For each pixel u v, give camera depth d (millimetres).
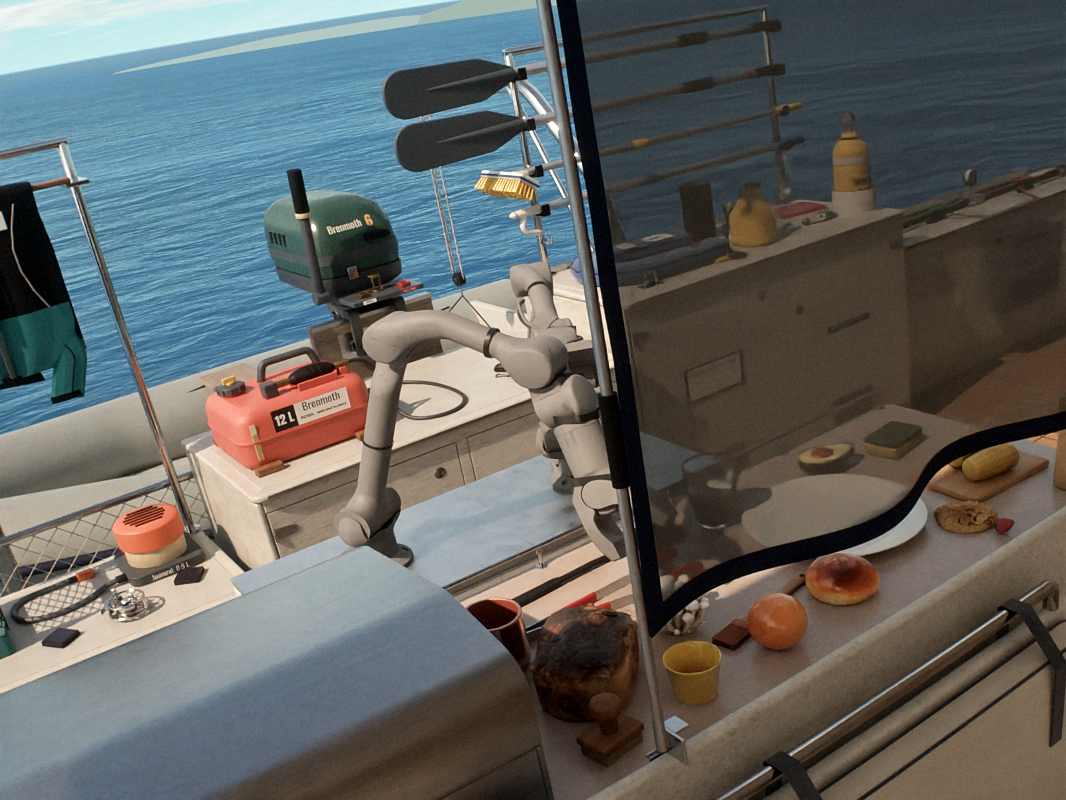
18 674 2376
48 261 2452
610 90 901
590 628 1361
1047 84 1179
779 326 1055
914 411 1200
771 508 1133
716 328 1041
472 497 1988
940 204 1188
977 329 1279
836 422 1110
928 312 1212
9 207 2370
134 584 2691
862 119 1007
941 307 1235
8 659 2444
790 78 964
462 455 2782
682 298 1014
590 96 880
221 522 2888
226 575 2687
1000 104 1179
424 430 2719
